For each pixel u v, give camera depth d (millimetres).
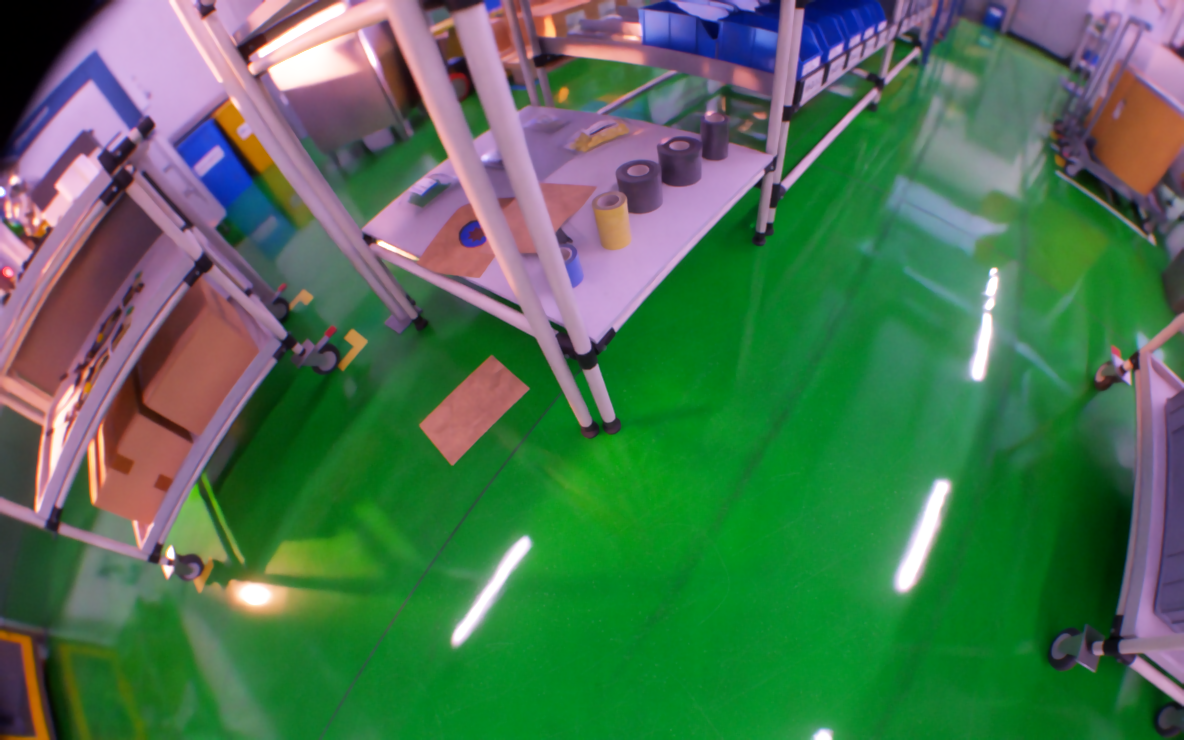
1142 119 837
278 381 1094
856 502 838
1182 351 935
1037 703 628
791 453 888
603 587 809
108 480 536
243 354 802
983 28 2864
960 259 1097
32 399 409
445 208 858
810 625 754
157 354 645
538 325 582
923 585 761
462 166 337
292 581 837
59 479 373
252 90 381
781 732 681
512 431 950
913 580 767
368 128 1525
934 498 827
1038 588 724
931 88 1689
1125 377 768
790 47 635
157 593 827
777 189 996
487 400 986
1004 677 664
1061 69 2503
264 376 865
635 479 889
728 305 1049
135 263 644
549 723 712
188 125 1363
